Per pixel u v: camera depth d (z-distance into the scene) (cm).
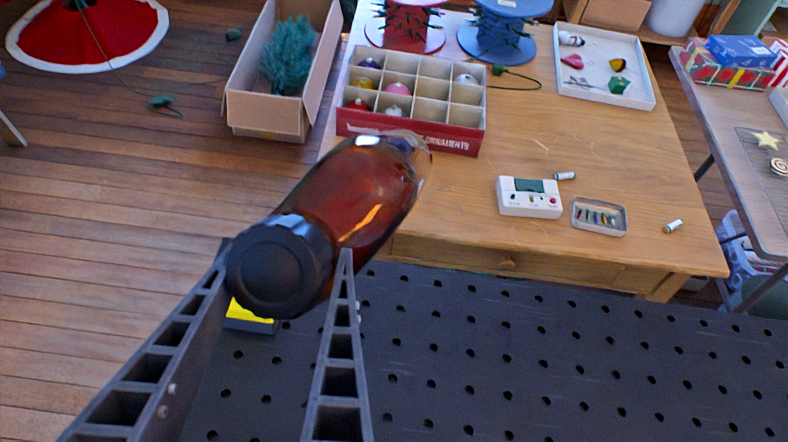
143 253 175.4
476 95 121.7
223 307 16.6
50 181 190.6
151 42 249.1
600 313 75.2
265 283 15.8
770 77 137.1
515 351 70.1
